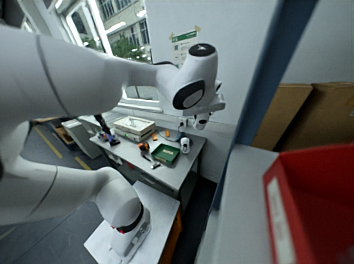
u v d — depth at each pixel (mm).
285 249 70
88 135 1767
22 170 175
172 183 576
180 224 784
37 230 1038
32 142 2637
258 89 150
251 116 173
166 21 657
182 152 794
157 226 521
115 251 422
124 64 219
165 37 708
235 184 135
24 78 104
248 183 135
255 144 570
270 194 108
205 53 224
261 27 473
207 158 1094
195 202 1159
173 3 594
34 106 120
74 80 126
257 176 143
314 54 437
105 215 280
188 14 584
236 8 483
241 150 190
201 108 417
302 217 99
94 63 139
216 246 90
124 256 427
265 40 113
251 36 503
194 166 1288
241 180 140
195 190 1276
